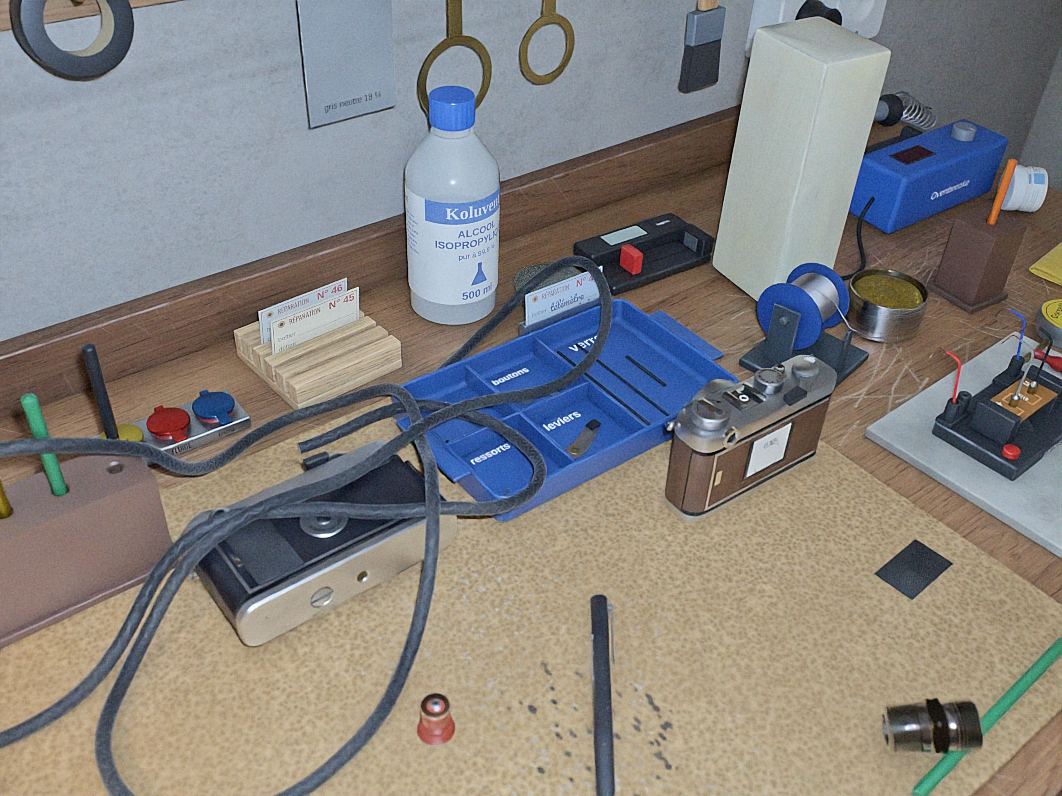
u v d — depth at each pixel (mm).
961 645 609
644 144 1007
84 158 697
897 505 698
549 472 703
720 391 670
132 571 615
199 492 681
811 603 629
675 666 589
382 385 729
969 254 875
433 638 597
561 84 926
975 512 701
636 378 788
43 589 582
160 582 586
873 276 869
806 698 576
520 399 734
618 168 996
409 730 550
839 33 793
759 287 877
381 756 538
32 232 701
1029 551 675
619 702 569
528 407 731
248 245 810
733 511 687
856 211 1001
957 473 719
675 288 903
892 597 635
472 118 767
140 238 751
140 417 743
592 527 671
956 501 709
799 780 537
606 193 1004
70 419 738
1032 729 567
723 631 610
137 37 678
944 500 709
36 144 673
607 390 773
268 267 810
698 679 583
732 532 672
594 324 833
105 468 594
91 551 589
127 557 608
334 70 727
